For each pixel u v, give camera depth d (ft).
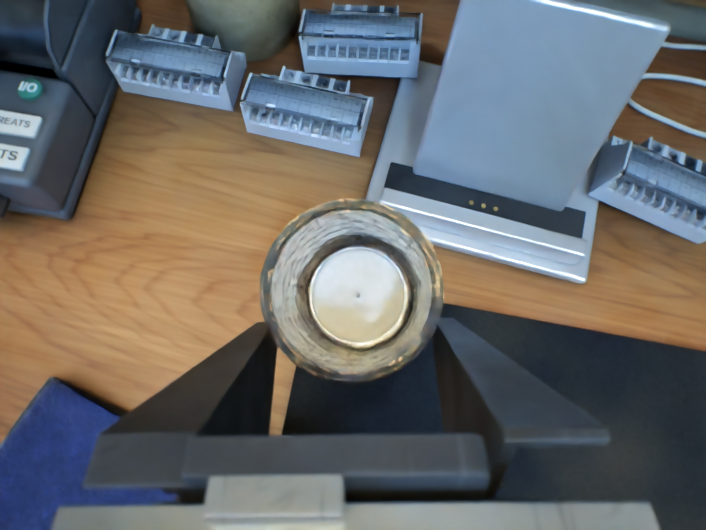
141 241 1.212
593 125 1.021
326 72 1.326
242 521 0.302
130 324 1.154
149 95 1.318
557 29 0.915
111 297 1.171
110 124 1.301
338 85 1.251
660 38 0.888
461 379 0.473
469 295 1.186
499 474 0.372
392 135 1.264
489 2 0.910
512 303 1.182
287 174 1.268
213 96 1.273
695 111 1.339
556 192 1.148
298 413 1.091
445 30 1.402
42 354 1.132
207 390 0.419
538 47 0.943
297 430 1.081
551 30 0.918
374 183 1.225
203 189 1.253
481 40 0.958
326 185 1.262
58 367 1.124
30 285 1.177
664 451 1.081
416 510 0.310
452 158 1.150
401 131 1.267
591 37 0.911
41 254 1.198
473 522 0.304
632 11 1.383
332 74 1.355
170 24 1.393
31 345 1.137
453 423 0.522
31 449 1.005
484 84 1.015
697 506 1.052
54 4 1.035
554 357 1.135
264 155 1.283
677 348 1.145
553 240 1.123
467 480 0.313
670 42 1.401
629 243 1.230
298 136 1.258
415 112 1.284
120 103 1.319
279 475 0.309
